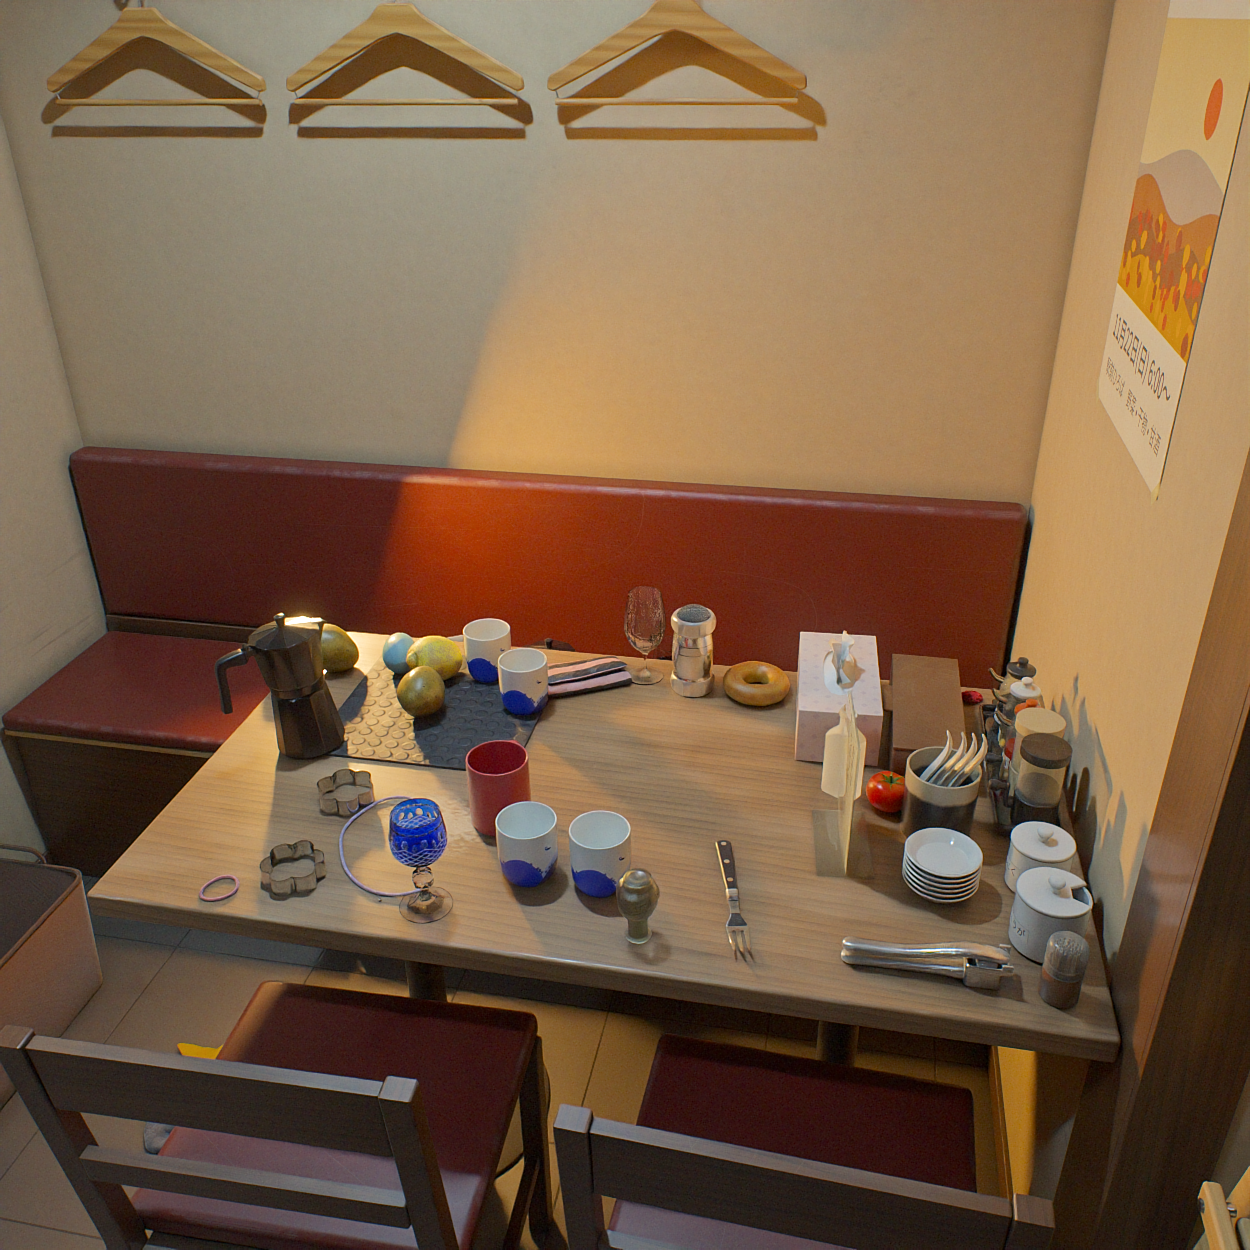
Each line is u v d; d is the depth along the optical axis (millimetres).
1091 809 1463
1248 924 1008
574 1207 1076
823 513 2159
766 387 2150
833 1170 967
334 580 2455
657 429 2233
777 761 1628
